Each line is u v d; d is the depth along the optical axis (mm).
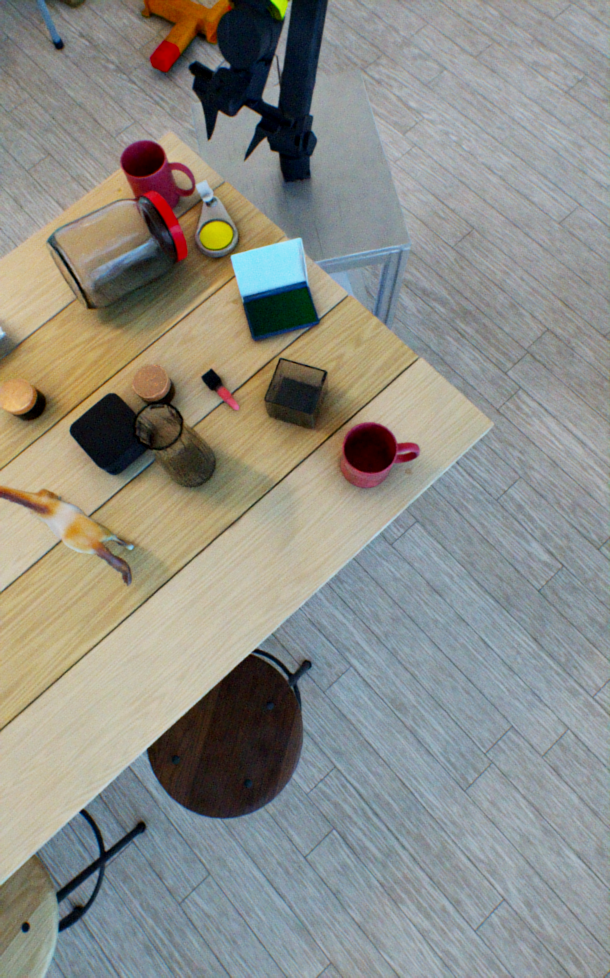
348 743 1495
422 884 1409
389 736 1493
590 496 1612
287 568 879
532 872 1402
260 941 1400
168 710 839
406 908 1399
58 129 2026
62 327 1000
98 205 1057
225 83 768
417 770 1470
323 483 907
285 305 972
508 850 1416
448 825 1436
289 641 1564
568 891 1389
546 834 1420
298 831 1452
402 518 1627
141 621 872
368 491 900
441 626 1551
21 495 783
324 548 883
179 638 863
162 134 1995
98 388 972
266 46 739
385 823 1445
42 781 826
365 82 2000
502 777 1455
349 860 1430
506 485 1633
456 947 1374
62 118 2036
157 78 2056
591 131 1900
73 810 814
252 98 831
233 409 946
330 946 1389
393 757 1481
